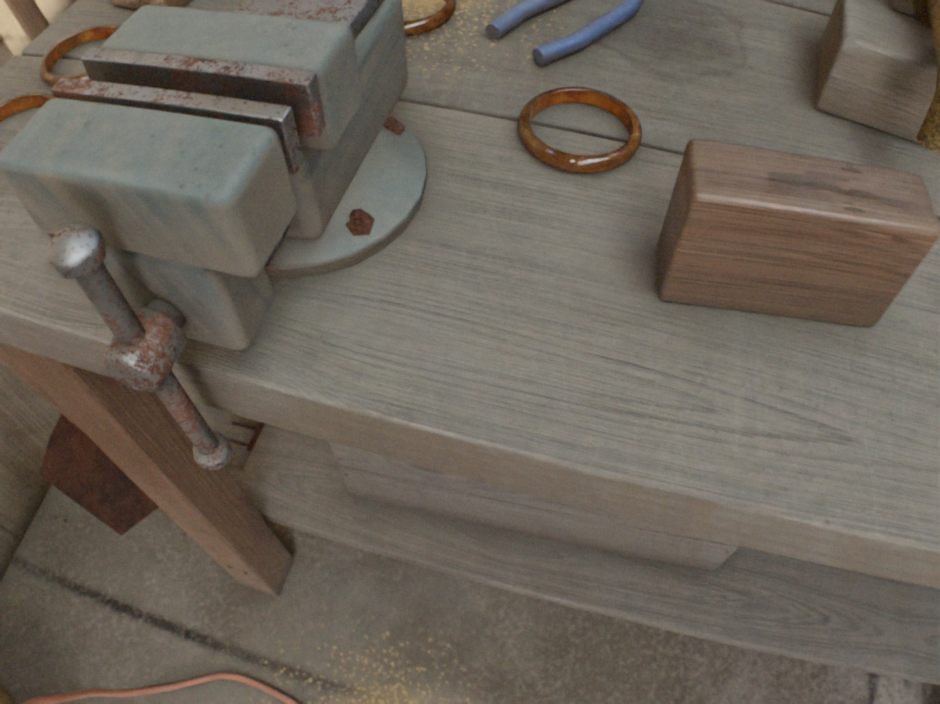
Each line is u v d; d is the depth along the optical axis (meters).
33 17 0.692
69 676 0.963
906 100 0.381
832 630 0.856
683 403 0.301
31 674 0.960
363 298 0.330
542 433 0.293
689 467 0.284
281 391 0.304
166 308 0.261
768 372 0.310
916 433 0.292
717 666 0.991
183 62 0.241
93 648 0.989
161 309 0.260
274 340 0.317
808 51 0.453
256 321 0.283
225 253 0.224
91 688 0.864
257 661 0.992
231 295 0.257
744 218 0.277
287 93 0.237
